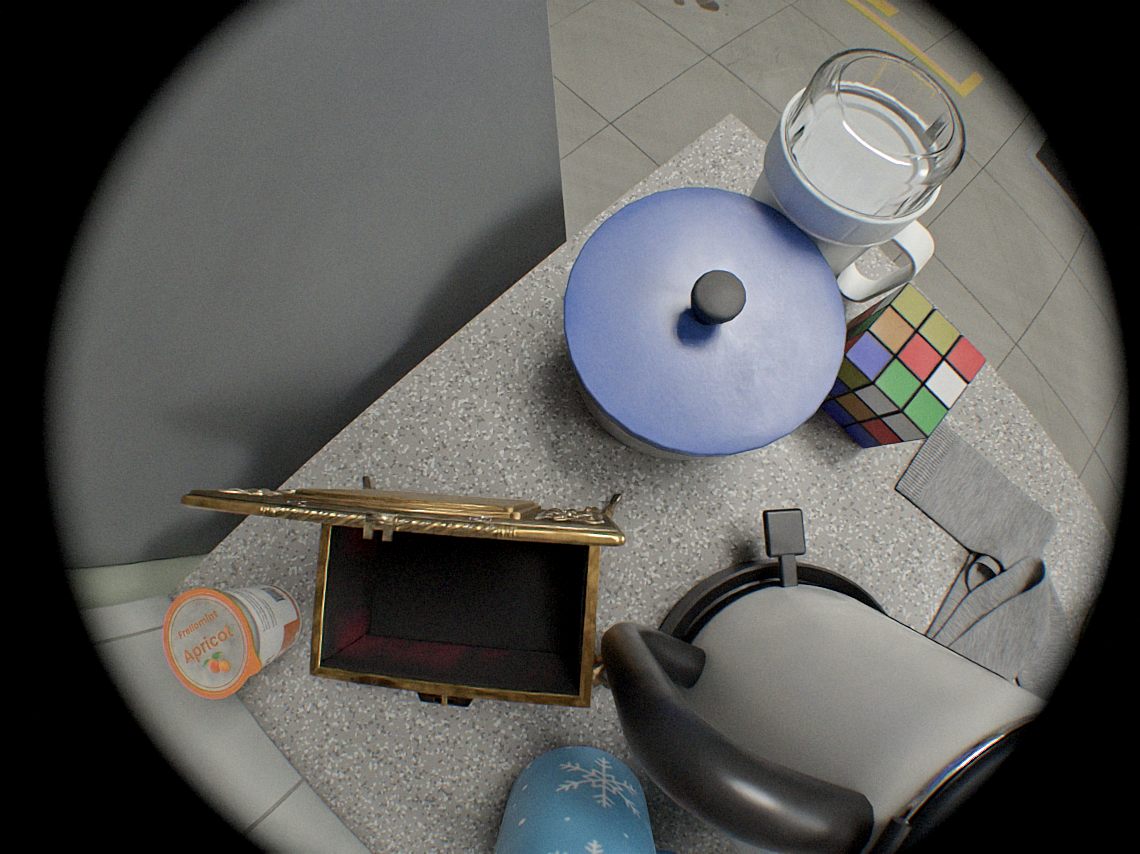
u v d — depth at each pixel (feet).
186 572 1.185
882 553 1.062
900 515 1.075
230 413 0.930
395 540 1.008
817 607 0.787
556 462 1.099
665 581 1.057
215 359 0.787
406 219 0.882
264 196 0.621
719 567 1.061
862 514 1.076
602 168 4.516
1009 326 4.259
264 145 0.560
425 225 0.936
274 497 0.553
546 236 1.342
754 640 0.766
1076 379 4.174
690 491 1.087
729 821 0.367
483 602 0.987
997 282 4.332
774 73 4.710
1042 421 4.109
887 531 1.069
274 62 0.481
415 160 0.779
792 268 0.863
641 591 1.054
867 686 0.529
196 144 0.488
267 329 0.833
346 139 0.648
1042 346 4.227
